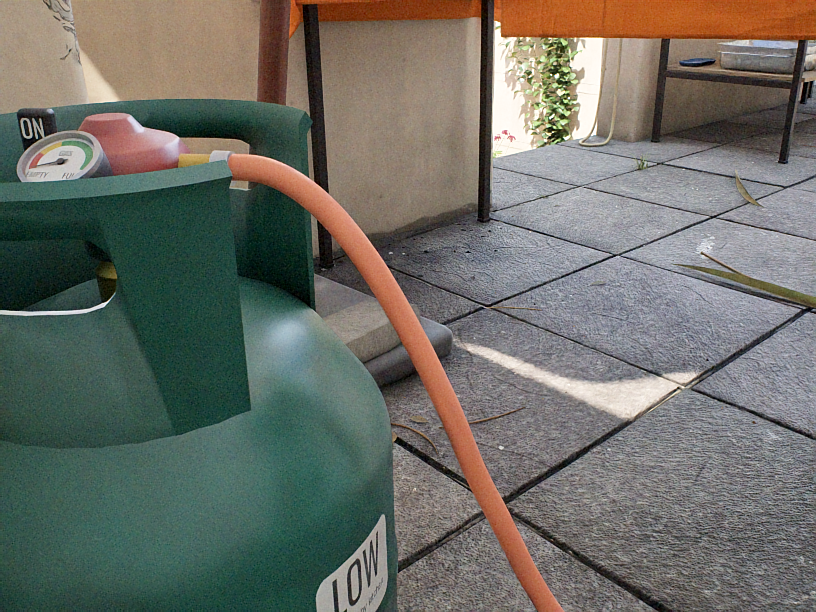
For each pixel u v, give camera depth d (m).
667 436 1.173
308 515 0.413
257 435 0.408
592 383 1.327
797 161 2.799
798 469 1.088
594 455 1.131
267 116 0.507
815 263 1.842
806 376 1.334
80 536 0.372
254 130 0.520
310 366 0.453
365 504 0.453
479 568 0.921
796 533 0.965
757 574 0.902
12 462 0.382
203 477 0.389
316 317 0.509
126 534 0.374
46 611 0.371
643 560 0.928
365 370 0.533
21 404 0.372
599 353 1.435
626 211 2.264
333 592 0.440
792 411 1.230
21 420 0.376
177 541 0.378
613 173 2.678
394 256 1.939
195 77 1.586
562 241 2.021
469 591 0.887
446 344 1.385
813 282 1.732
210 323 0.377
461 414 0.464
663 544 0.953
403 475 1.096
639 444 1.155
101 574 0.369
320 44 1.756
